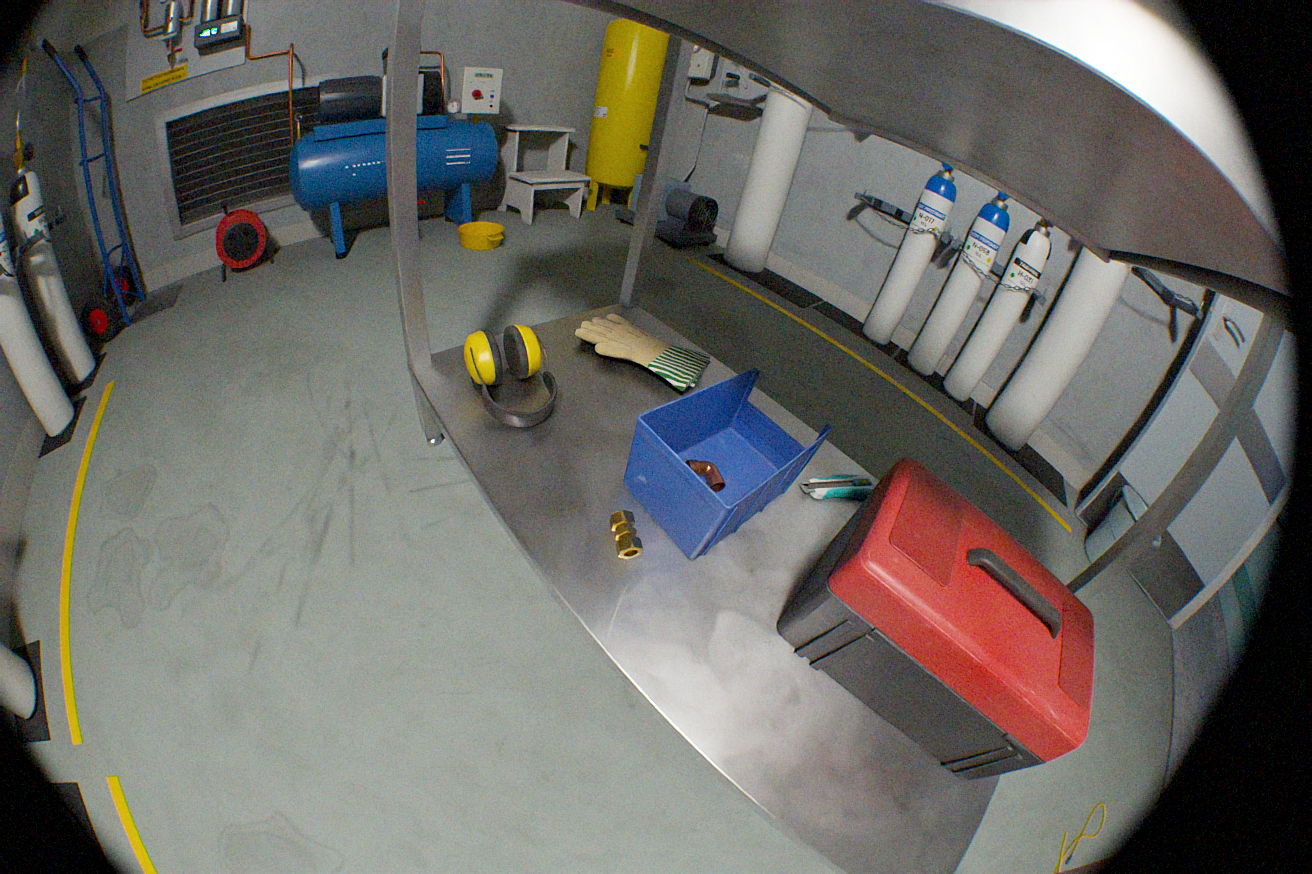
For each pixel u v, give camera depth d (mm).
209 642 349
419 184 1468
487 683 455
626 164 2108
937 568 266
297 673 381
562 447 568
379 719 373
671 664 352
